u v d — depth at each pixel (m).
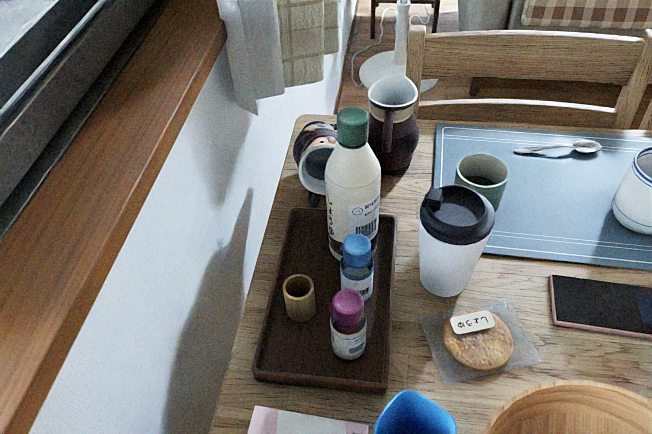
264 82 0.752
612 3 1.695
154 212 0.554
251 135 0.906
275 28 0.698
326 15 0.808
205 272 0.725
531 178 0.805
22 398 0.335
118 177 0.470
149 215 0.543
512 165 0.826
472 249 0.583
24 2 2.313
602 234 0.725
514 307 0.658
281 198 0.805
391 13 2.672
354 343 0.576
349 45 2.414
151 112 0.533
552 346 0.621
